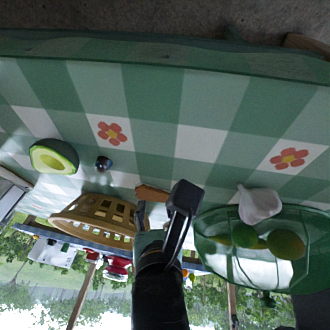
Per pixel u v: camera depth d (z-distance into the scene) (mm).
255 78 129
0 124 235
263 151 187
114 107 175
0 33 408
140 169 263
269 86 130
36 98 183
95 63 142
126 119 186
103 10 665
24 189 461
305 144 168
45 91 173
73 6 668
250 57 152
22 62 150
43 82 164
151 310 97
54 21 724
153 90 152
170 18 653
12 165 348
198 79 136
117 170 279
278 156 189
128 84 151
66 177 342
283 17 584
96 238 495
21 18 732
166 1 611
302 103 135
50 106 189
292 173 207
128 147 225
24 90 176
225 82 134
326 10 544
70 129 216
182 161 228
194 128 179
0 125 237
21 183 402
